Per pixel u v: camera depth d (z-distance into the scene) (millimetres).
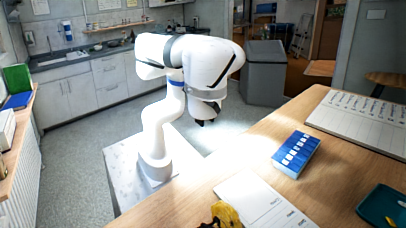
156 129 541
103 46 2531
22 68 1199
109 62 2127
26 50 2159
